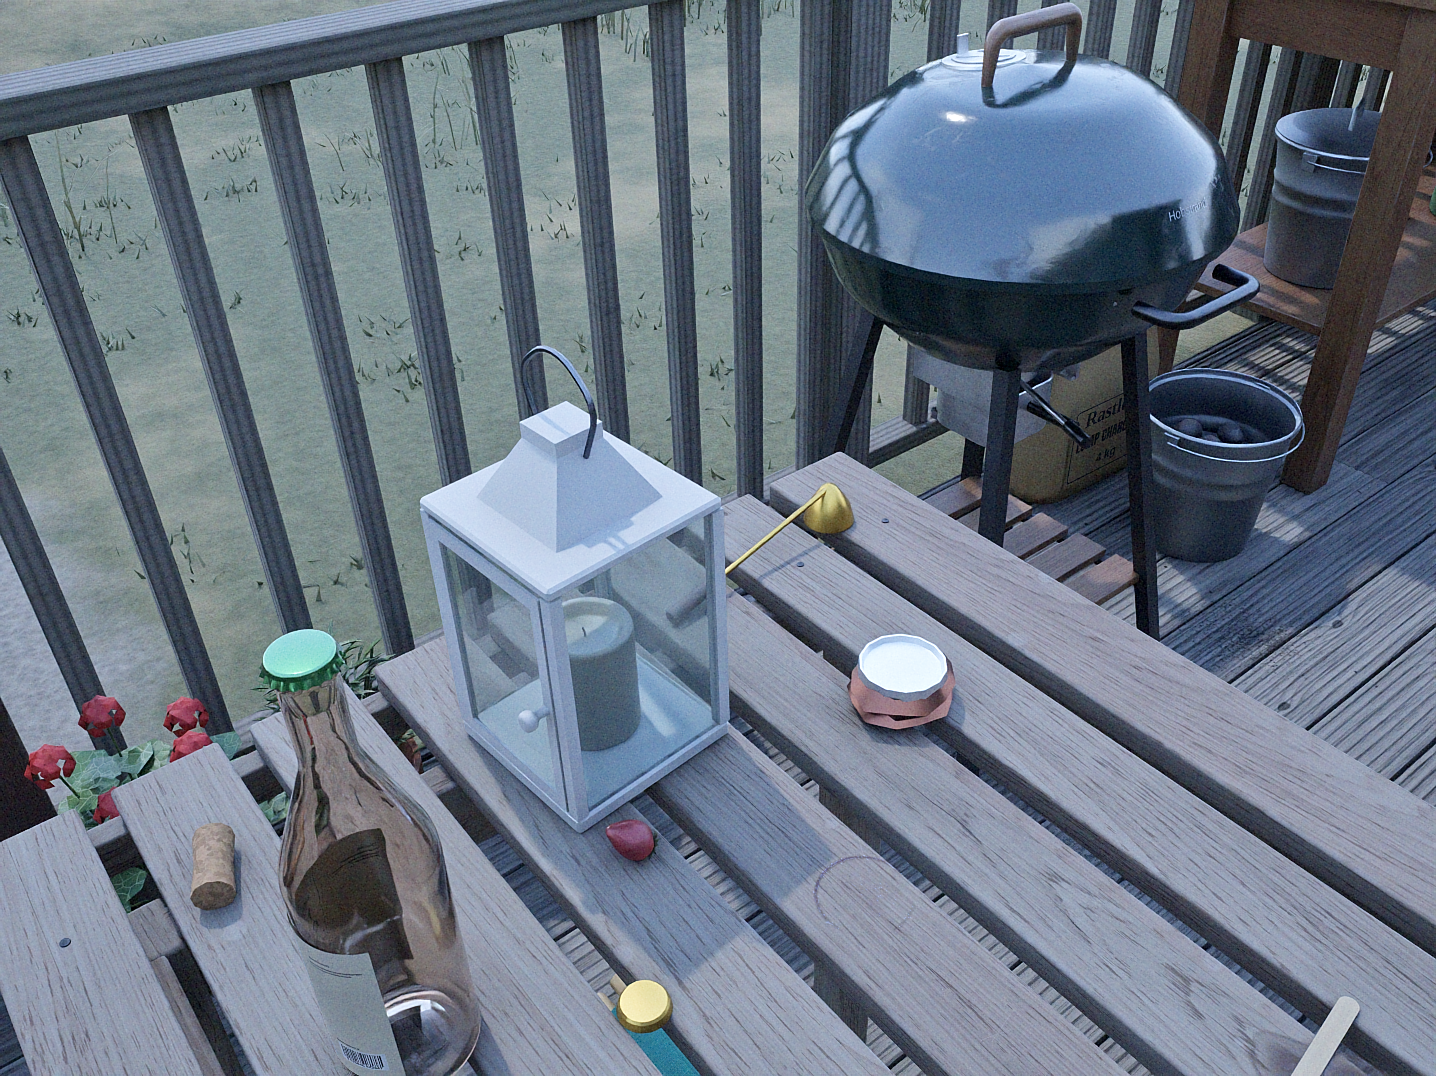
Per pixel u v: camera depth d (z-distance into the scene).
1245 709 0.804
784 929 0.697
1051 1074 0.606
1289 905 0.682
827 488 0.964
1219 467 1.971
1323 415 2.171
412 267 1.472
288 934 0.682
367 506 1.583
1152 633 1.805
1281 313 2.183
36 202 1.195
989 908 0.687
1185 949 0.661
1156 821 0.731
